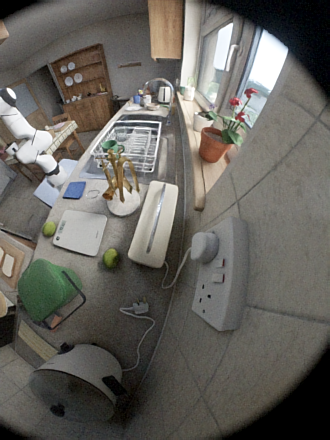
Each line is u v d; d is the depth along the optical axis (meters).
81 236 0.446
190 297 0.225
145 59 0.977
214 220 0.209
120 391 0.129
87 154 0.671
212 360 0.075
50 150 1.227
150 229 0.292
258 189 0.094
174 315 0.270
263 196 0.086
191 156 0.346
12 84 0.991
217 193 0.207
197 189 0.289
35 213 1.723
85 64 1.113
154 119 0.860
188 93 0.554
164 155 0.583
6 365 0.166
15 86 1.086
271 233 0.071
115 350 0.287
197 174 0.309
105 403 0.093
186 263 0.318
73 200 0.541
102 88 1.557
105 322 0.334
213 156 0.290
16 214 1.808
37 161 0.571
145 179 0.529
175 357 0.156
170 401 0.068
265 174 0.080
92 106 1.847
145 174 0.548
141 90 1.064
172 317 0.278
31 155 0.515
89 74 1.338
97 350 0.263
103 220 0.459
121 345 0.293
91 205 0.515
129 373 0.239
